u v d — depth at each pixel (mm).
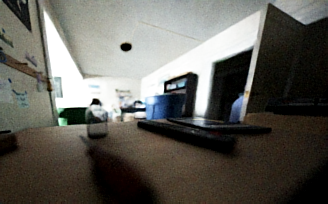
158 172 78
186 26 1576
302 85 1061
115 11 1315
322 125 396
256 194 58
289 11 1115
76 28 1600
